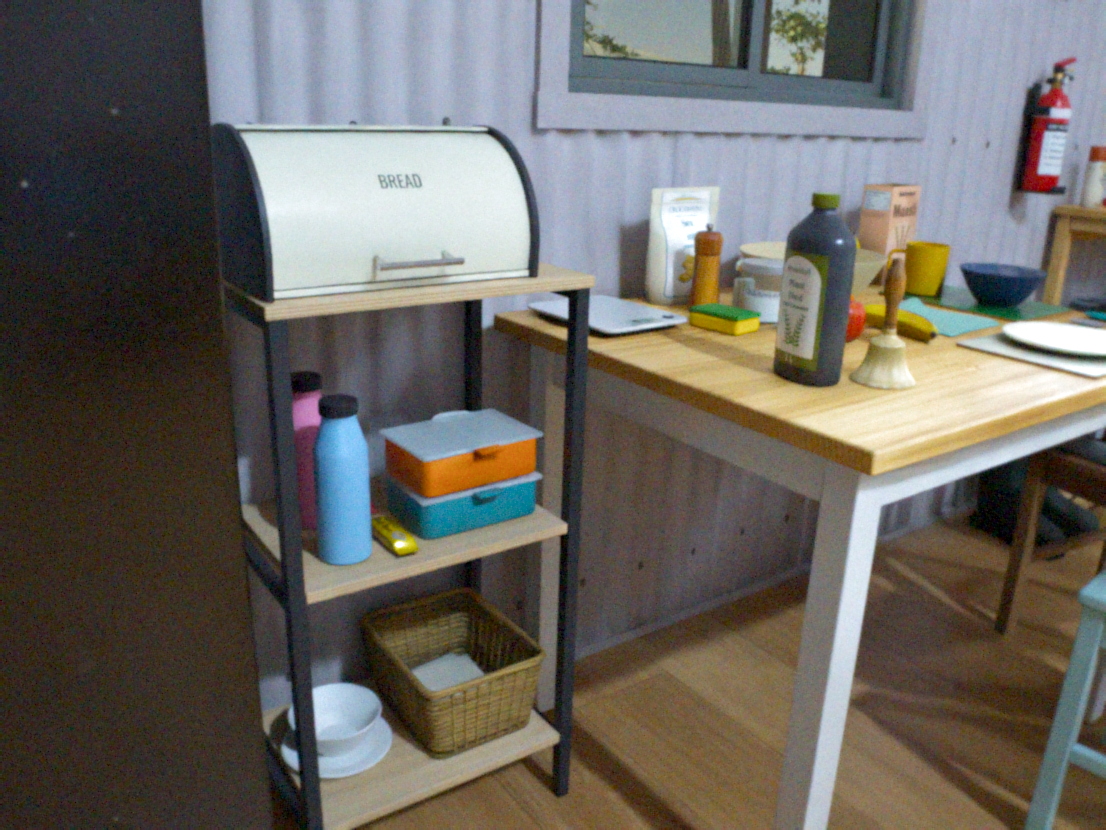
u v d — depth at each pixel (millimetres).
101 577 619
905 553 2374
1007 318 1564
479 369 1504
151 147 562
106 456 599
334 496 1148
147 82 550
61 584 605
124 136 552
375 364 1436
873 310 1459
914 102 1996
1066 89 2357
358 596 1532
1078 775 1556
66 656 620
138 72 546
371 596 1565
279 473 1046
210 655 683
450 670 1540
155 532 632
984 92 2158
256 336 1320
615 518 1850
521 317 1473
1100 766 1302
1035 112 2229
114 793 668
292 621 1109
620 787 1516
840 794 1509
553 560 1603
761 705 1740
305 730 1164
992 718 1711
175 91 561
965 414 1049
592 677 1816
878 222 1844
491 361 1568
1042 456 1845
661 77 1638
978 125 2182
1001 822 1448
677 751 1607
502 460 1292
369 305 1047
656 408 1283
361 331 1416
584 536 1814
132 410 601
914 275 1732
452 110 1396
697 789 1515
